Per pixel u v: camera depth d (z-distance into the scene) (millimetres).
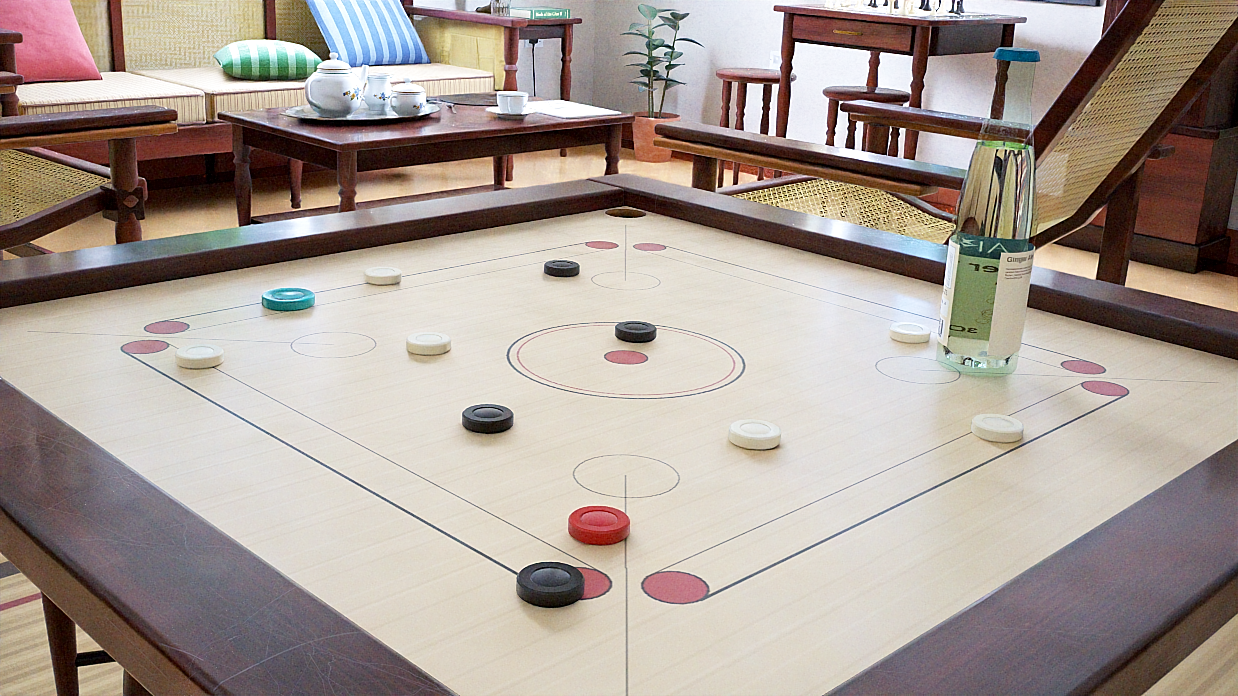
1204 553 623
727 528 673
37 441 691
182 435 759
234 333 945
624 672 539
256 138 3432
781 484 729
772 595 607
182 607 535
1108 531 642
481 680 529
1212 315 1031
